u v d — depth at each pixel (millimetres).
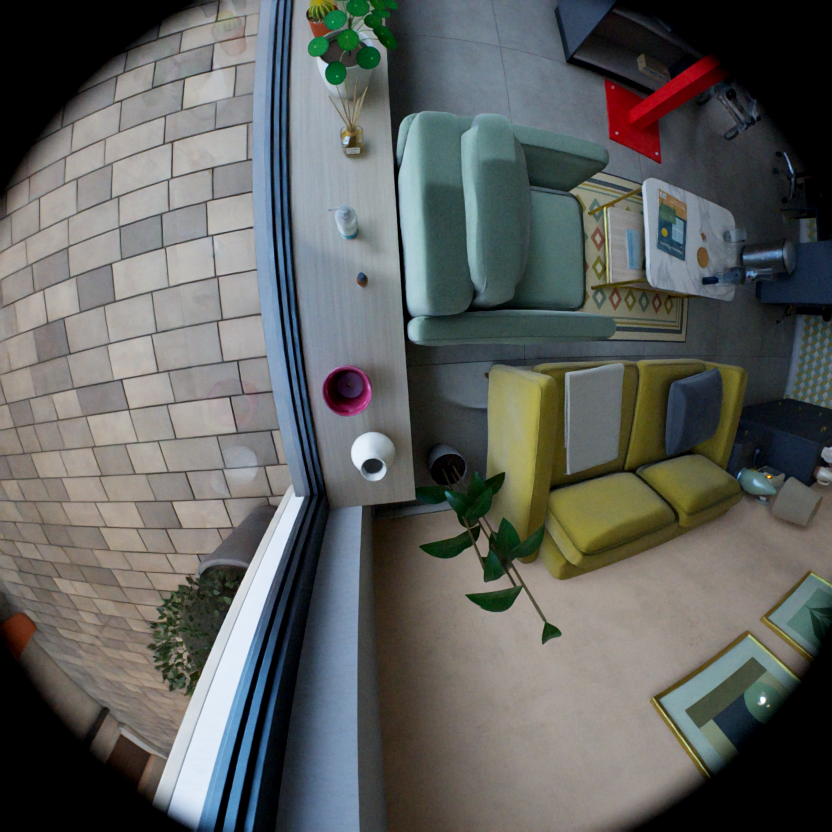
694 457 1145
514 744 474
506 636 788
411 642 800
